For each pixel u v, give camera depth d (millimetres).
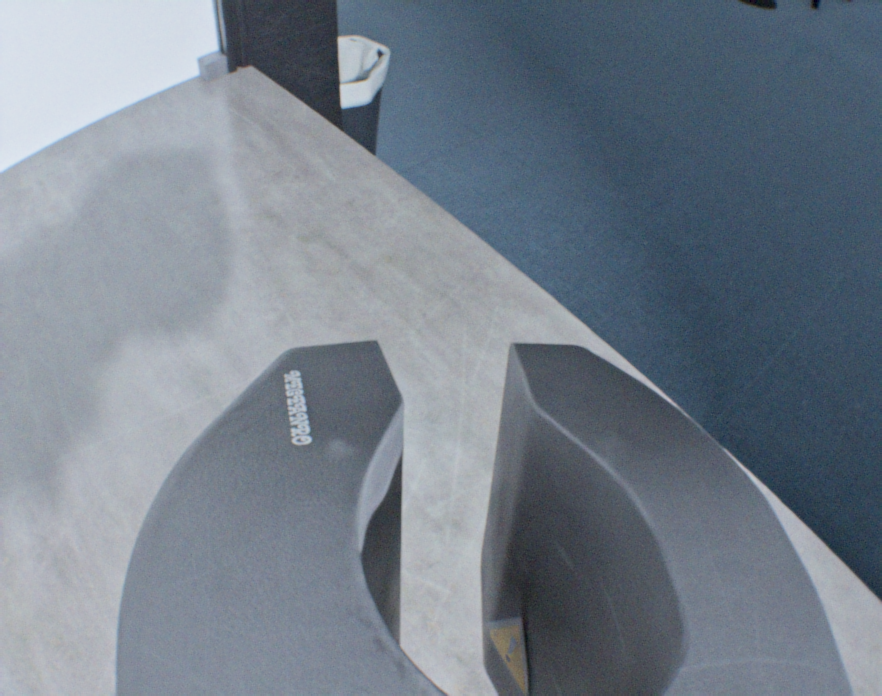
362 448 82
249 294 542
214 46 758
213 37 748
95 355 500
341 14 2466
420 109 2002
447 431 468
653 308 1521
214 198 617
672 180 1831
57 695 330
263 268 560
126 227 593
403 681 53
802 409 1350
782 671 51
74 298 537
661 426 88
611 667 78
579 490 86
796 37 2708
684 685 51
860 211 1823
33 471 432
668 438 85
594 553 84
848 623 368
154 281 550
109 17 634
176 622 56
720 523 69
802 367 1424
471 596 395
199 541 65
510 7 2549
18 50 578
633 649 71
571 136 1939
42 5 562
